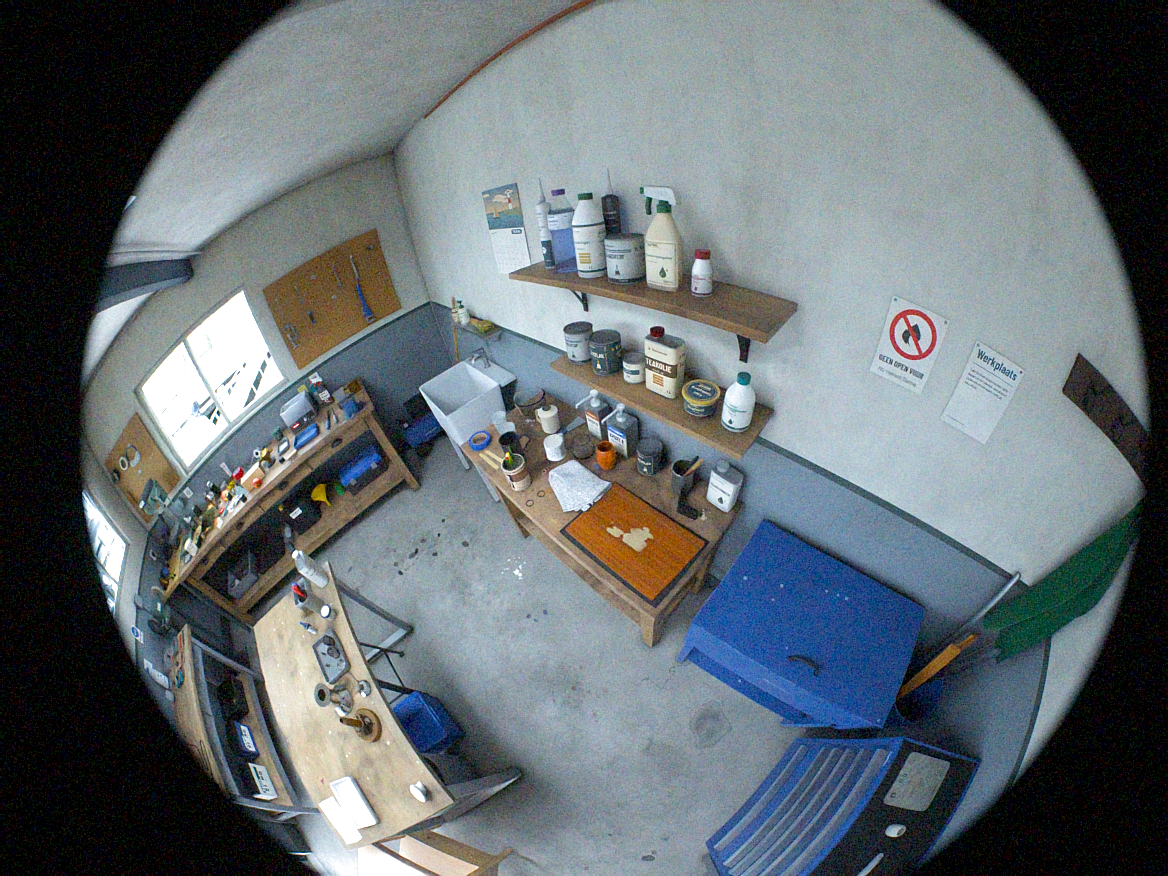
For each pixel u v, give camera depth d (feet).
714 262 2.476
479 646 5.028
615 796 2.920
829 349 2.188
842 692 1.938
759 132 1.536
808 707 2.281
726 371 3.047
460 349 8.208
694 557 3.396
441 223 5.241
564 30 1.554
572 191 2.947
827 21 0.572
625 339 3.772
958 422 1.565
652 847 2.068
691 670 4.553
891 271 1.518
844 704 1.838
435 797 1.466
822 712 2.135
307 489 6.823
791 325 2.322
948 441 1.698
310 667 2.286
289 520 5.508
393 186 5.613
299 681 2.070
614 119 2.111
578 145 2.514
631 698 4.283
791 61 0.990
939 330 1.431
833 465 2.685
